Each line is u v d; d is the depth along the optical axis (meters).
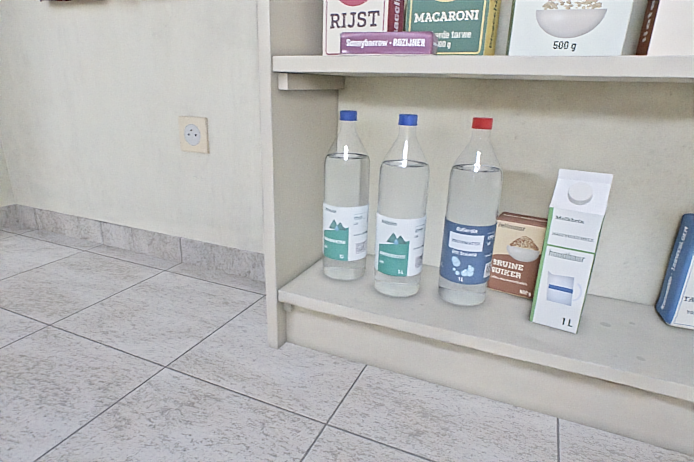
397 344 0.729
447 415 0.653
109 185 1.222
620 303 0.748
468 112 0.780
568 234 0.619
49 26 1.140
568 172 0.628
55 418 0.626
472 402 0.681
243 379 0.721
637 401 0.597
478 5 0.589
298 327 0.806
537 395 0.654
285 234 0.763
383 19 0.646
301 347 0.814
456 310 0.712
